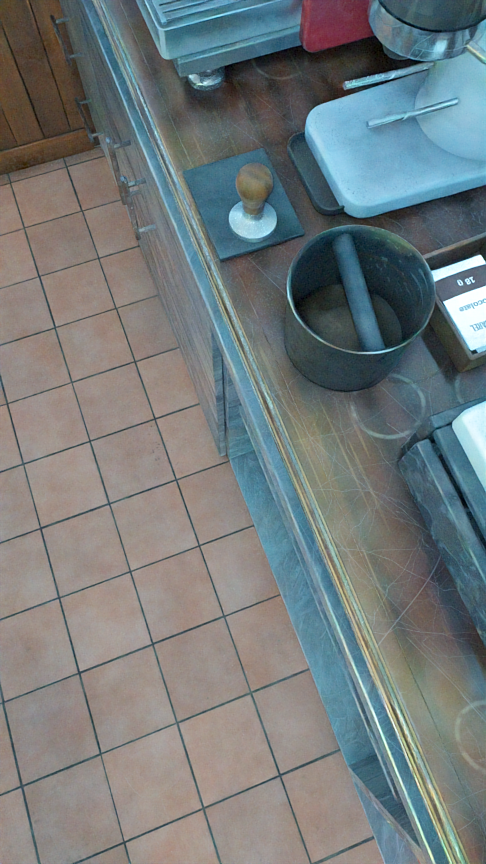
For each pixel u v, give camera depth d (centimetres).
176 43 69.3
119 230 197.6
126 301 188.8
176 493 168.6
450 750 53.7
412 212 73.0
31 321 186.3
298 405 64.6
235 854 140.3
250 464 155.6
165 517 166.3
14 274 191.9
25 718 149.5
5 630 156.4
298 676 153.0
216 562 162.4
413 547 59.7
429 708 54.9
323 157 71.4
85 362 181.8
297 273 60.3
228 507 167.3
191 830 141.8
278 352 66.7
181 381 179.9
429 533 60.1
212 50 71.9
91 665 153.6
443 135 70.1
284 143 76.4
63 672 153.1
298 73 80.4
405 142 71.5
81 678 152.8
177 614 157.9
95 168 206.0
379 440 63.3
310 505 61.6
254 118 77.7
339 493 61.4
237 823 142.3
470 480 51.6
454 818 52.0
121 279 191.5
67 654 154.5
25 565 161.8
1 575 160.9
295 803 143.7
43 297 189.2
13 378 179.9
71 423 175.3
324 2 68.7
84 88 180.1
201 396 150.3
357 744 134.3
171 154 75.8
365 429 63.7
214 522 165.9
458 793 52.6
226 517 166.4
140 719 149.6
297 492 64.1
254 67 80.7
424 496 56.6
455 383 65.5
